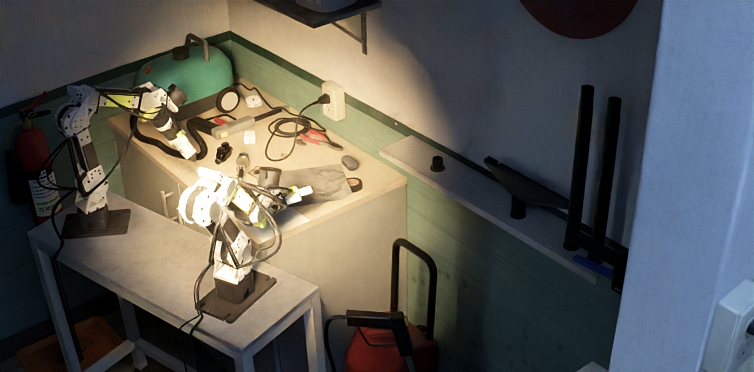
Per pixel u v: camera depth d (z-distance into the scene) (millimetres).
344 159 2986
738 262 1129
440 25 2544
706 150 1059
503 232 2657
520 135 2447
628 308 1265
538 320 2670
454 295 2976
